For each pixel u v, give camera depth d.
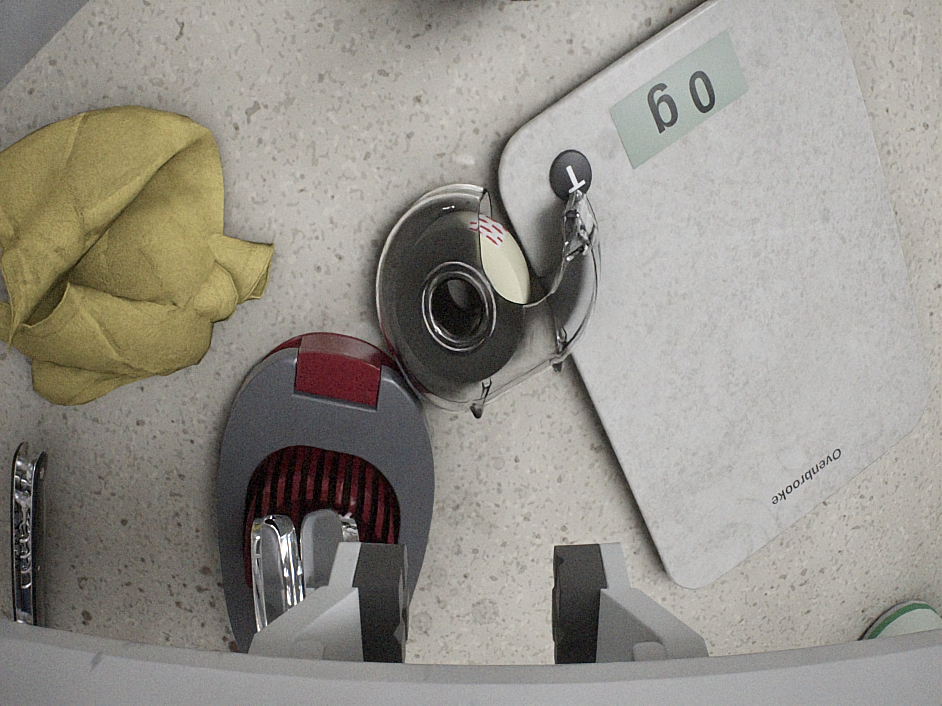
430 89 0.341
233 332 0.369
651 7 0.337
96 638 0.126
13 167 0.308
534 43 0.339
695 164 0.344
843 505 0.436
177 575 0.411
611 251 0.354
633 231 0.352
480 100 0.345
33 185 0.312
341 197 0.354
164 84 0.328
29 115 0.324
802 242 0.360
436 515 0.411
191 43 0.324
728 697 0.116
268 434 0.366
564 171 0.337
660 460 0.391
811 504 0.410
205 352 0.359
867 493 0.435
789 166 0.347
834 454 0.401
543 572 0.429
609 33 0.339
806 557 0.445
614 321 0.365
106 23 0.316
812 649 0.125
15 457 0.355
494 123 0.349
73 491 0.389
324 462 0.386
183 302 0.337
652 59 0.327
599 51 0.342
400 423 0.370
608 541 0.426
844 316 0.375
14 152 0.308
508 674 0.123
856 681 0.115
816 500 0.410
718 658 0.125
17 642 0.121
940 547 0.457
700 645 0.139
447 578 0.425
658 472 0.393
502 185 0.340
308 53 0.331
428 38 0.334
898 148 0.367
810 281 0.367
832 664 0.119
